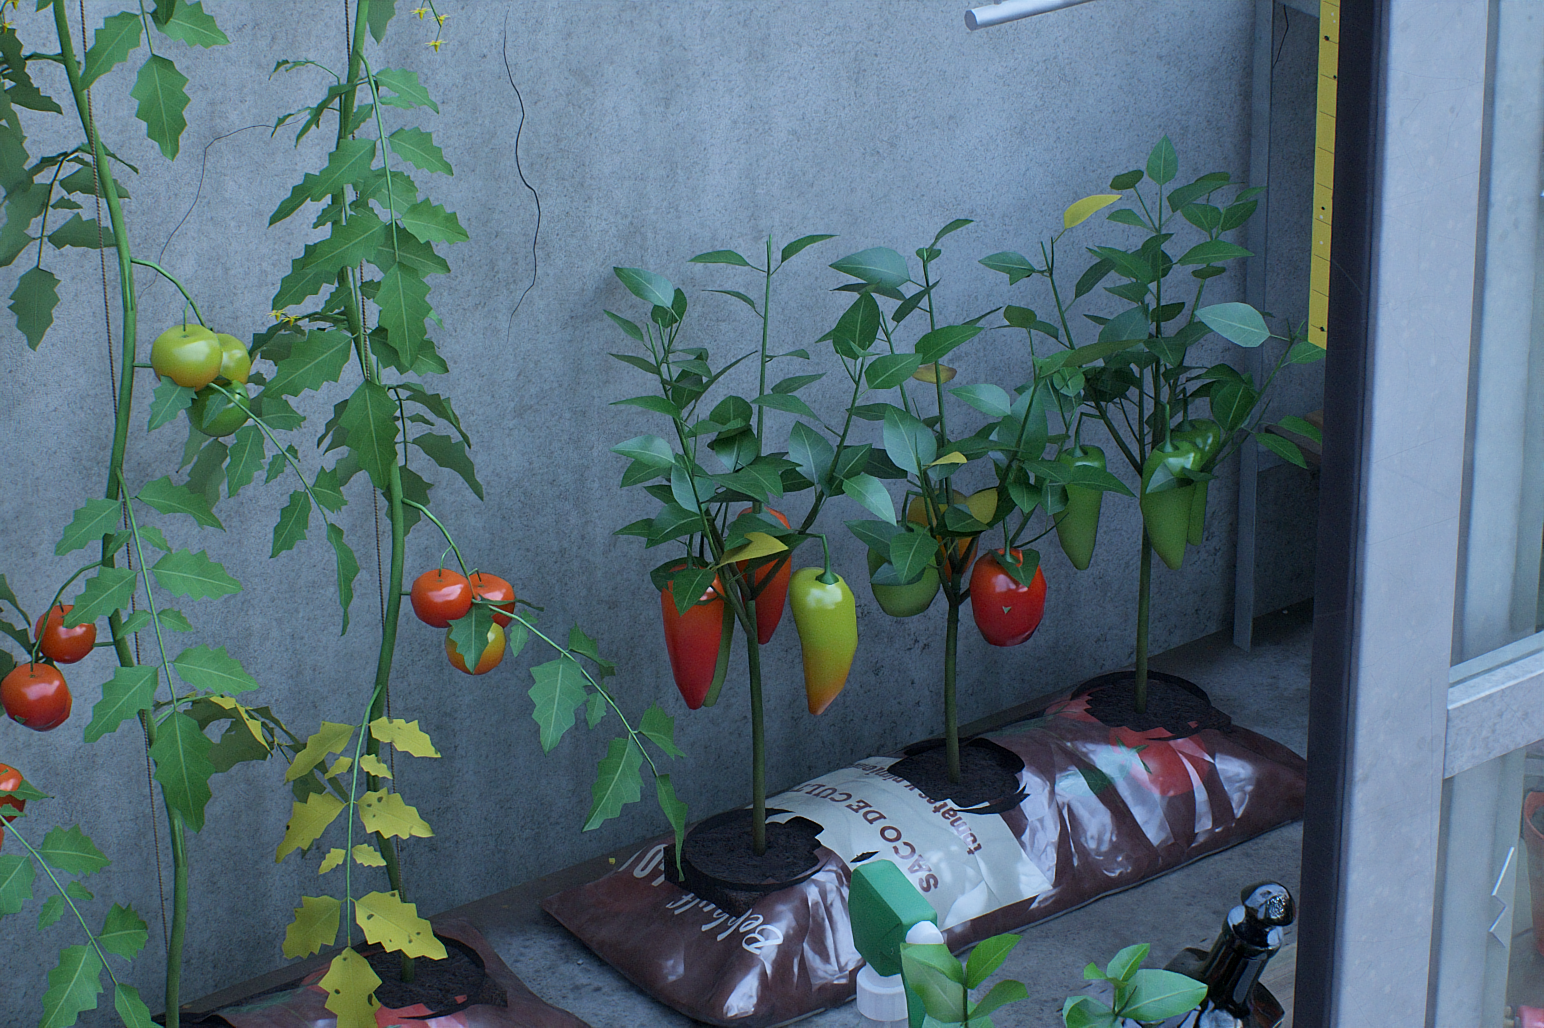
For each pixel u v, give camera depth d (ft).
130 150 11.665
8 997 12.428
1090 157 13.867
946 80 13.369
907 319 13.629
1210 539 14.852
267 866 12.857
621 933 13.009
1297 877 13.454
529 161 12.499
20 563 11.924
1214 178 13.186
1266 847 13.635
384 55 12.052
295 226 12.082
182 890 11.658
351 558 11.154
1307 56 14.303
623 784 11.709
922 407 13.802
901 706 14.229
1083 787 13.399
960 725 14.431
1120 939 13.126
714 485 12.108
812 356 13.439
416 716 12.995
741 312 13.195
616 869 13.324
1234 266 14.444
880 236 13.430
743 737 13.849
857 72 13.141
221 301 12.018
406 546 12.739
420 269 11.004
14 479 11.818
